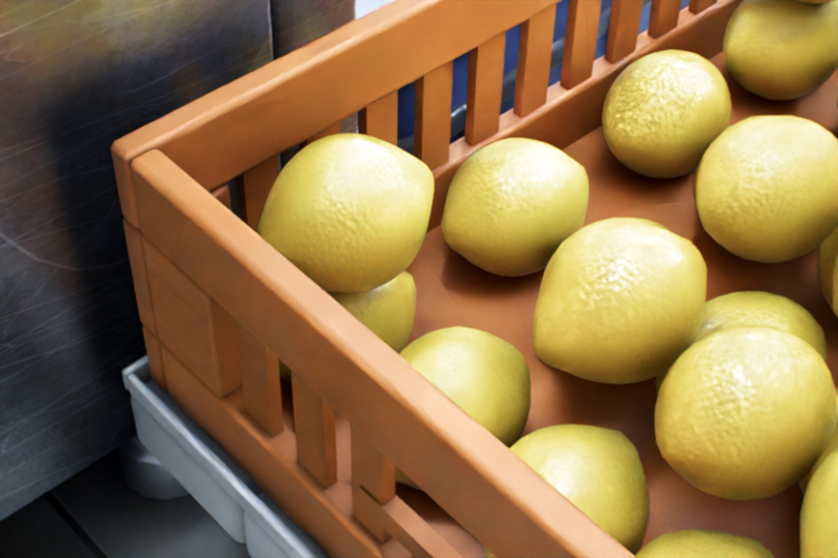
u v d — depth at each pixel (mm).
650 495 536
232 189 581
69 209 524
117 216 544
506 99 769
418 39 552
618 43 661
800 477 462
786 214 523
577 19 626
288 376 541
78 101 498
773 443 446
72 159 511
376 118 566
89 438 607
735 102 701
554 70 798
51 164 506
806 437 450
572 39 633
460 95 739
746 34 668
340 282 504
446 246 627
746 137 531
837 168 528
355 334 425
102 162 522
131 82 510
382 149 503
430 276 614
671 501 534
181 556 705
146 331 548
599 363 487
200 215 460
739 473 450
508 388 510
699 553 451
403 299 545
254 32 539
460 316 598
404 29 542
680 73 623
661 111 619
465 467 398
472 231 579
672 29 688
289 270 443
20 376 556
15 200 504
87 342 572
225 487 540
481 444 397
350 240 491
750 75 672
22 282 528
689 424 449
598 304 478
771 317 521
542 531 382
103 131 514
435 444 405
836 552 421
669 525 527
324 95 531
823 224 531
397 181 497
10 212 505
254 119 512
